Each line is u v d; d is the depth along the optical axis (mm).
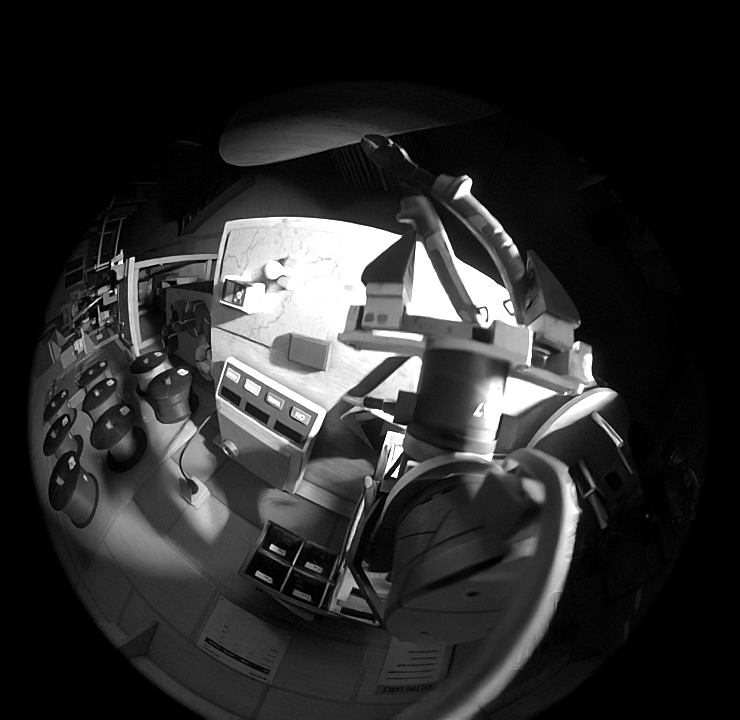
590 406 210
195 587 234
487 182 375
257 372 399
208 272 901
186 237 786
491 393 82
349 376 371
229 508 459
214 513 421
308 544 370
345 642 280
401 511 73
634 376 541
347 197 649
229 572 322
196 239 821
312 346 334
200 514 394
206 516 401
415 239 93
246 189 558
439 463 71
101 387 247
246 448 457
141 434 384
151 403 509
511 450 366
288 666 173
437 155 328
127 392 449
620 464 259
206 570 290
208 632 153
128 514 226
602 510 127
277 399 393
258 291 281
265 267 207
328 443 490
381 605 54
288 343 356
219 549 354
